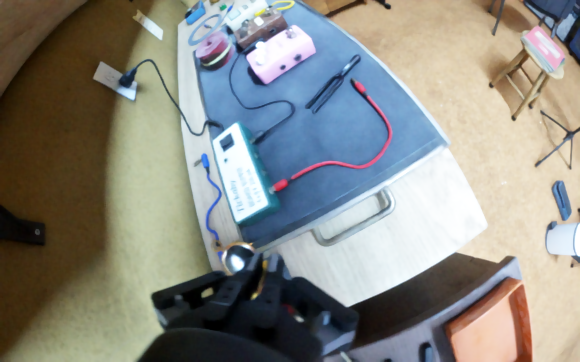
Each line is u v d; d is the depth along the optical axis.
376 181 0.247
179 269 0.292
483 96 0.798
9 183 0.077
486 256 0.667
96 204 0.203
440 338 0.157
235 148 0.295
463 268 0.245
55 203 0.141
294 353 0.070
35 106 0.124
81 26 0.214
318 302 0.107
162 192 0.341
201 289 0.118
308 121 0.299
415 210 0.244
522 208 0.604
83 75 0.225
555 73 0.258
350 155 0.264
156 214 0.305
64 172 0.165
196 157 0.429
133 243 0.237
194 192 0.409
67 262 0.130
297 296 0.128
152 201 0.309
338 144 0.273
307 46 0.300
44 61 0.132
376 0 1.231
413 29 1.057
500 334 0.113
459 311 0.157
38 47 0.112
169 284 0.258
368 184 0.250
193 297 0.112
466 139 0.826
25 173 0.103
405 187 0.256
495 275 0.147
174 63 0.597
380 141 0.251
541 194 0.541
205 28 0.598
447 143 0.215
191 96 0.499
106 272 0.175
